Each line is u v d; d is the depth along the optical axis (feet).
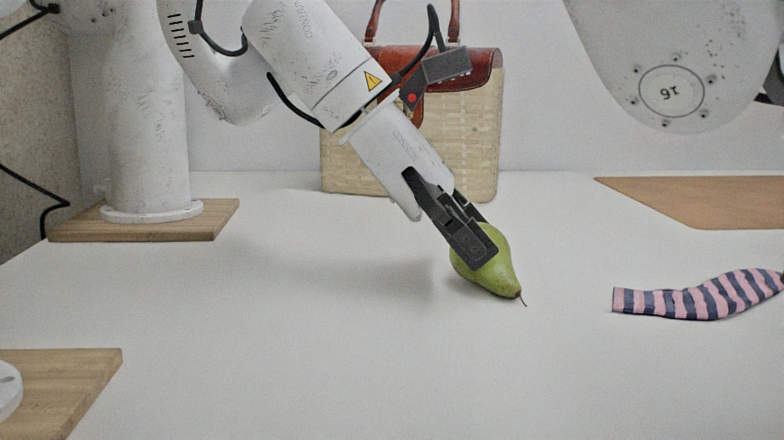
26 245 4.034
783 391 1.568
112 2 2.685
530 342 1.823
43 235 3.031
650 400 1.524
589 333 1.883
